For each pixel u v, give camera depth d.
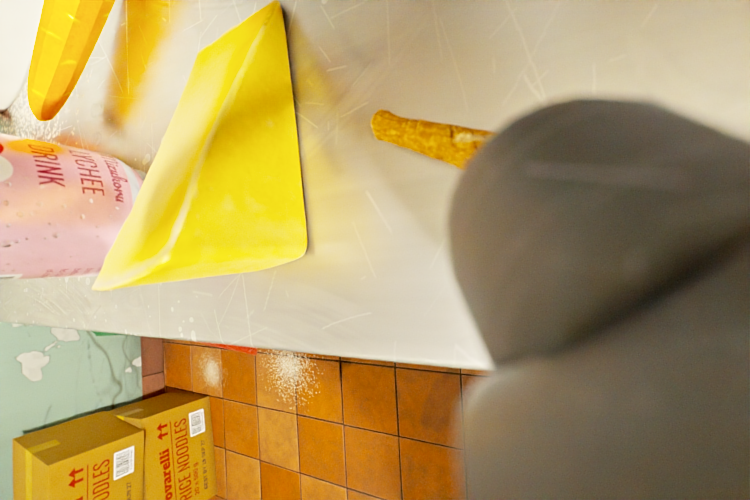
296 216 0.150
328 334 0.151
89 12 0.220
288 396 1.388
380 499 1.192
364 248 0.142
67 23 0.217
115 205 0.187
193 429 1.546
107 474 1.285
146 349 1.737
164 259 0.107
